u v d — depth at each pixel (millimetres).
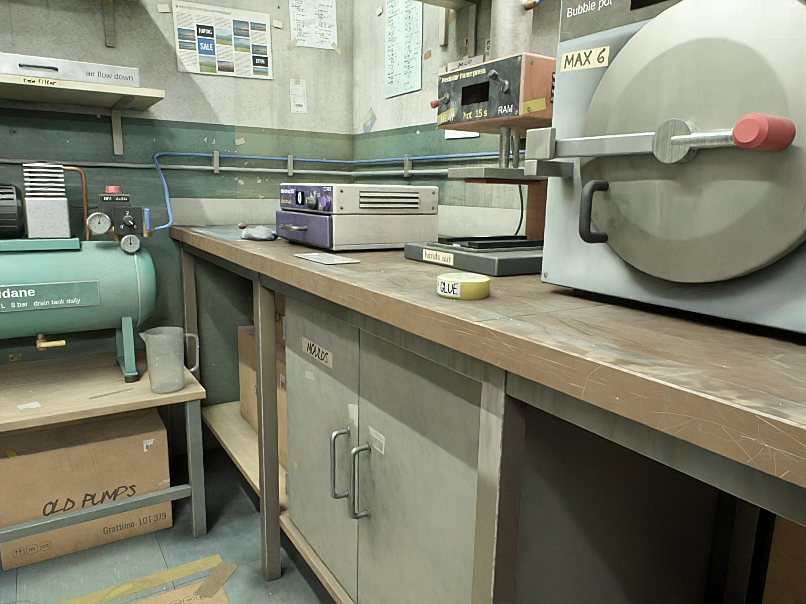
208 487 1773
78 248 1410
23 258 1348
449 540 775
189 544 1489
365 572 1004
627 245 605
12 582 1334
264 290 1223
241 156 1891
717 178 513
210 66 1807
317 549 1188
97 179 1702
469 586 746
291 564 1419
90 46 1635
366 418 950
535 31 1327
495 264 869
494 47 953
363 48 1991
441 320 618
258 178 1954
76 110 1644
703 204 526
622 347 488
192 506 1501
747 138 431
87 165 1666
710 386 392
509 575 641
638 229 586
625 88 585
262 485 1314
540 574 765
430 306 642
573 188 693
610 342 503
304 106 1993
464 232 1600
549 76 883
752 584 986
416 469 831
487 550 630
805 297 493
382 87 1908
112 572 1376
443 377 754
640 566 895
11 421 1244
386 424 895
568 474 759
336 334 1020
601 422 488
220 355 1992
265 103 1922
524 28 936
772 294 515
